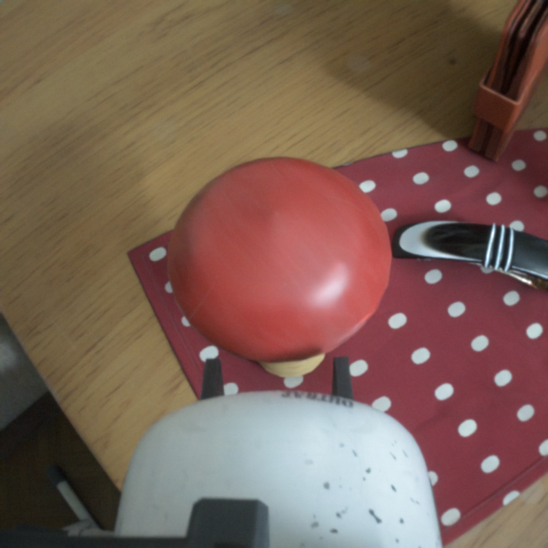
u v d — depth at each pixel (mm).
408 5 365
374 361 263
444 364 260
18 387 908
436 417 250
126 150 322
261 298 162
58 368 269
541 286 272
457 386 256
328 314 166
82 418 258
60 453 993
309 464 112
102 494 960
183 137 323
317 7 367
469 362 260
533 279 273
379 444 122
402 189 301
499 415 248
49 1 394
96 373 267
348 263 166
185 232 176
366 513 105
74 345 274
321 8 366
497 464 239
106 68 353
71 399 262
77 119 335
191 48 355
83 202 308
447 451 243
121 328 276
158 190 309
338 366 158
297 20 361
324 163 310
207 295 168
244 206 170
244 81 339
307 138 318
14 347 826
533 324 265
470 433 246
